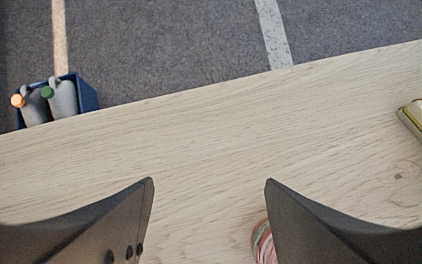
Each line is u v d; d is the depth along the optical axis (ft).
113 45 4.374
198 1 4.450
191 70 4.212
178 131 1.105
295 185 1.037
